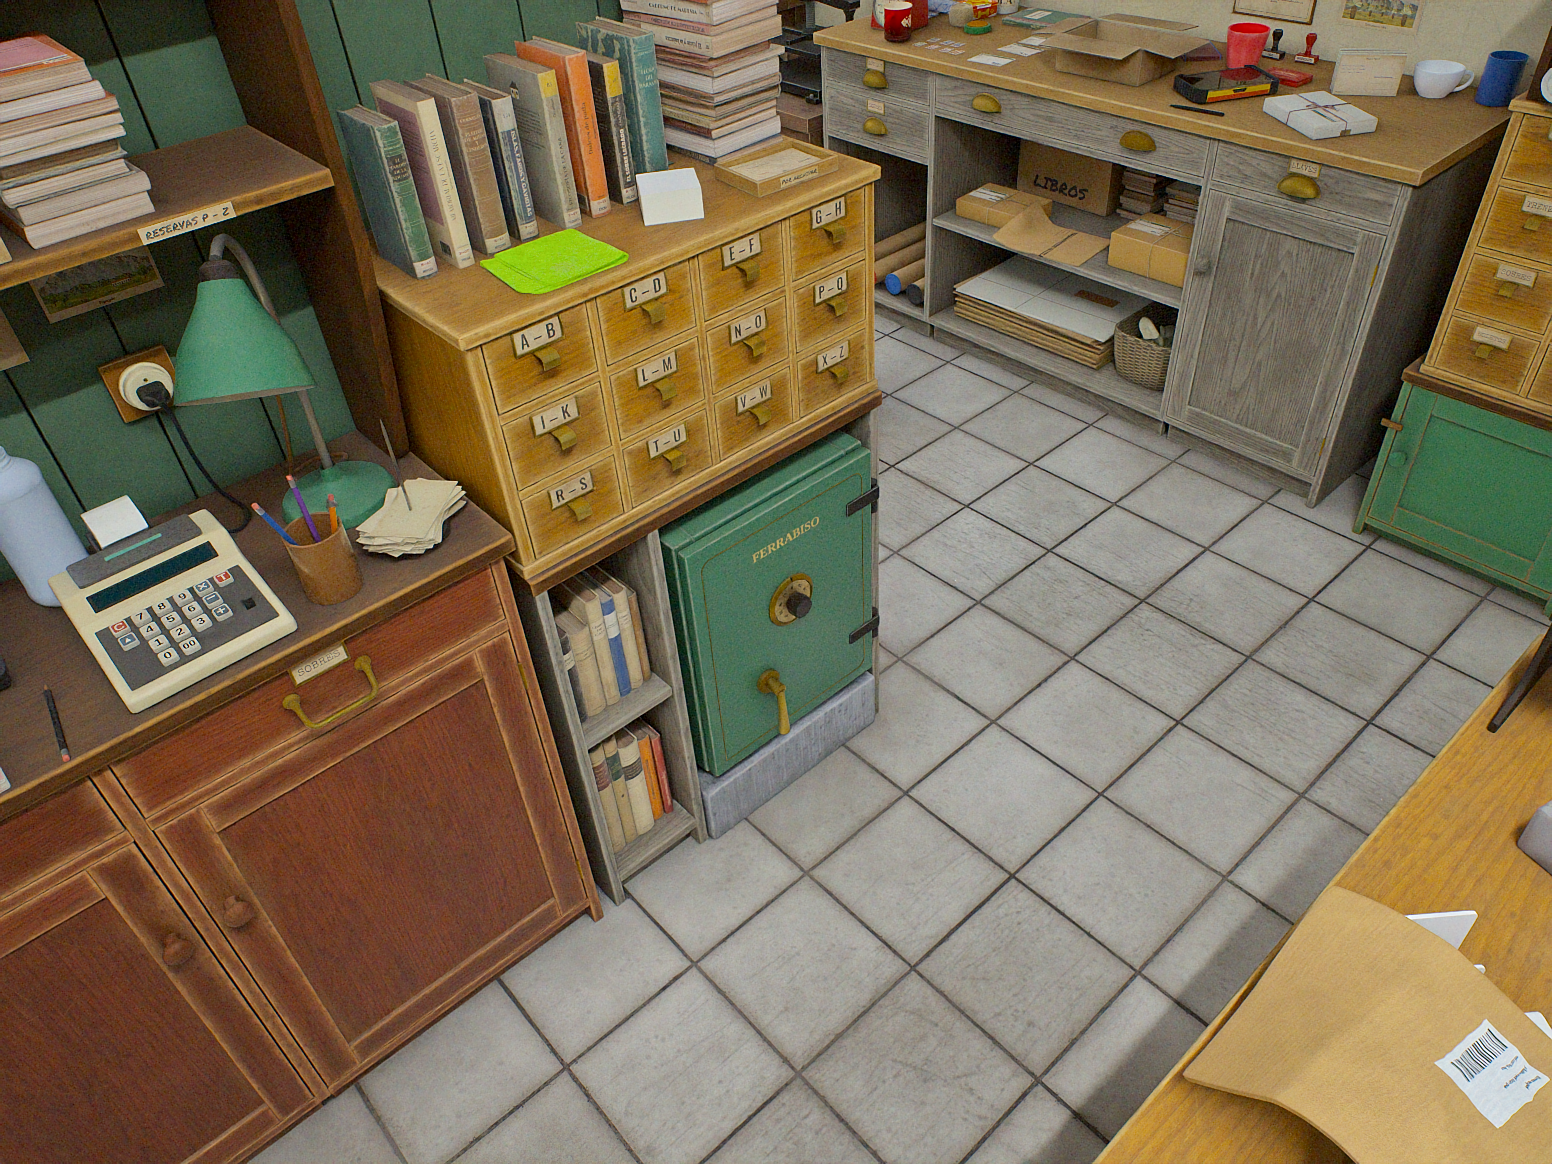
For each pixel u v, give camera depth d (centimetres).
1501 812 106.4
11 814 123.6
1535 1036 81.1
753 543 188.0
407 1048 195.3
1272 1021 85.0
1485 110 261.5
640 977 203.0
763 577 194.1
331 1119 186.4
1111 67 292.4
